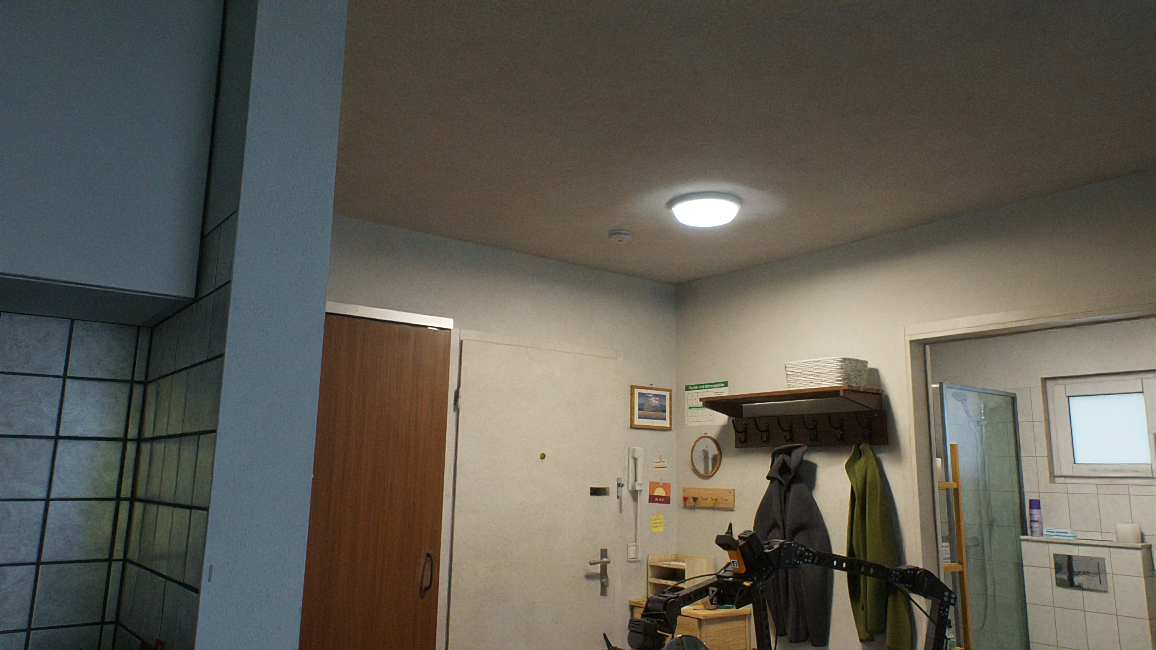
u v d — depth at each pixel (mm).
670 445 4311
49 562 1372
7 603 1331
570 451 3886
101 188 1200
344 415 3240
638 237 3617
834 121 2425
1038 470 4827
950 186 2938
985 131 2480
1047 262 2979
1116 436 4601
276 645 1091
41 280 1158
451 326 3573
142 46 1260
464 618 3446
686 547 4186
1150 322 4481
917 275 3369
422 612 3325
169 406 1326
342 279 3352
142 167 1236
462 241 3716
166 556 1212
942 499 5252
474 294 3717
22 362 1385
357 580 3184
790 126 2463
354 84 2249
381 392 3344
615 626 3926
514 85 2235
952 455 3555
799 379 3471
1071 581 4499
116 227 1204
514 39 2002
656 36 1977
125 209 1215
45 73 1178
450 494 3499
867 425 3424
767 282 3985
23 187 1143
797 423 3705
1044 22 1898
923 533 3223
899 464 3328
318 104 1227
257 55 1182
